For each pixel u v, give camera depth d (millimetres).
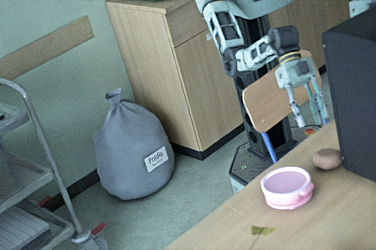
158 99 3617
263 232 1784
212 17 2381
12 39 3229
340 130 1872
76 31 3444
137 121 3421
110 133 3367
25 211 3165
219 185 3416
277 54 2029
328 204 1822
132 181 3399
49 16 3334
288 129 3047
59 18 3373
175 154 3777
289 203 1838
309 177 1860
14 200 2738
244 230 1811
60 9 3367
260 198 1916
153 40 3383
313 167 1985
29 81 3333
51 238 2913
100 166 3449
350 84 1748
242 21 2753
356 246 1657
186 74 3385
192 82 3423
